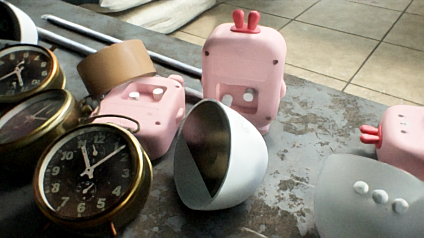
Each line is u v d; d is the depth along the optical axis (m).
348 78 1.010
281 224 0.358
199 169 0.349
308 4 1.491
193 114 0.380
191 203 0.351
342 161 0.298
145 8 1.122
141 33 0.730
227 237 0.346
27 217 0.366
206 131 0.351
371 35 1.242
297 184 0.401
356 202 0.276
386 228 0.264
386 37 1.229
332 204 0.290
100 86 0.458
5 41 0.592
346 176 0.289
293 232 0.351
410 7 1.460
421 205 0.262
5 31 0.589
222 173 0.314
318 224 0.307
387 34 1.249
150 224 0.359
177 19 1.229
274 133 0.473
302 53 1.134
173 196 0.387
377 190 0.270
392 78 1.010
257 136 0.349
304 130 0.478
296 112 0.510
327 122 0.492
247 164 0.322
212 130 0.341
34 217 0.366
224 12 1.420
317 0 1.530
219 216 0.366
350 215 0.277
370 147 0.450
